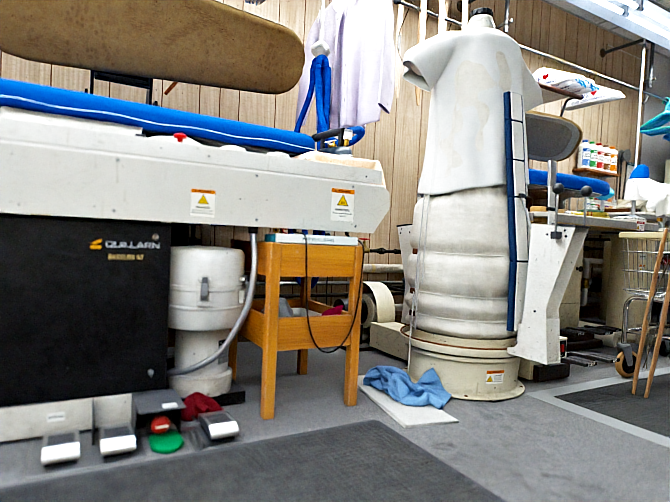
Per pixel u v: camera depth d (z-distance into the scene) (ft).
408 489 3.555
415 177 9.990
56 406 4.156
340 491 3.481
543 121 9.580
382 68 6.595
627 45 12.413
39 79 6.577
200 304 4.707
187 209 4.516
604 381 6.808
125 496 3.282
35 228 4.002
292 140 5.912
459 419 5.081
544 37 11.798
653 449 4.544
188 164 4.501
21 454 3.848
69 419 4.212
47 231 4.046
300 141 5.985
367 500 3.378
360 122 7.150
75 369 4.209
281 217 5.006
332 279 9.108
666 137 13.726
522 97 5.913
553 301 5.417
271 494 3.396
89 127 4.768
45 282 4.059
